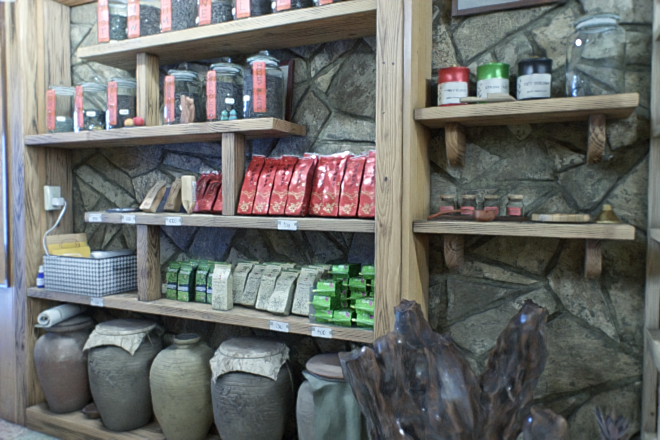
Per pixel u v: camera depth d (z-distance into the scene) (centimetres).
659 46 162.2
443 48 198.0
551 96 172.6
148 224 229.9
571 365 180.6
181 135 220.0
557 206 180.9
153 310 226.9
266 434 204.3
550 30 180.8
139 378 235.6
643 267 170.4
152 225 232.0
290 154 227.8
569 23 178.6
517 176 186.9
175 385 216.4
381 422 146.4
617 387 175.9
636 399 172.3
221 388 203.5
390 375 150.9
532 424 123.6
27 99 262.9
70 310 263.0
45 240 258.1
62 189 282.2
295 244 230.5
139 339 236.1
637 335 172.8
